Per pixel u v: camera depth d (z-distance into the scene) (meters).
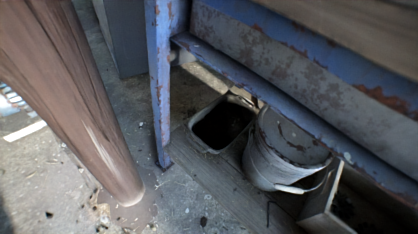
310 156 0.526
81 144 0.388
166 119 0.640
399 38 0.134
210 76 1.396
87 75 0.319
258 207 0.663
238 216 0.633
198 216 0.795
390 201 0.674
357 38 0.150
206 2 0.265
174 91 1.240
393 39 0.136
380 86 0.178
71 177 0.797
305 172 0.511
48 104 0.288
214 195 0.667
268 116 0.597
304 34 0.202
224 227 0.781
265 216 0.646
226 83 1.376
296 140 0.555
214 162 0.750
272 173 0.582
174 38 0.419
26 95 0.266
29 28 0.214
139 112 1.089
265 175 0.614
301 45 0.211
